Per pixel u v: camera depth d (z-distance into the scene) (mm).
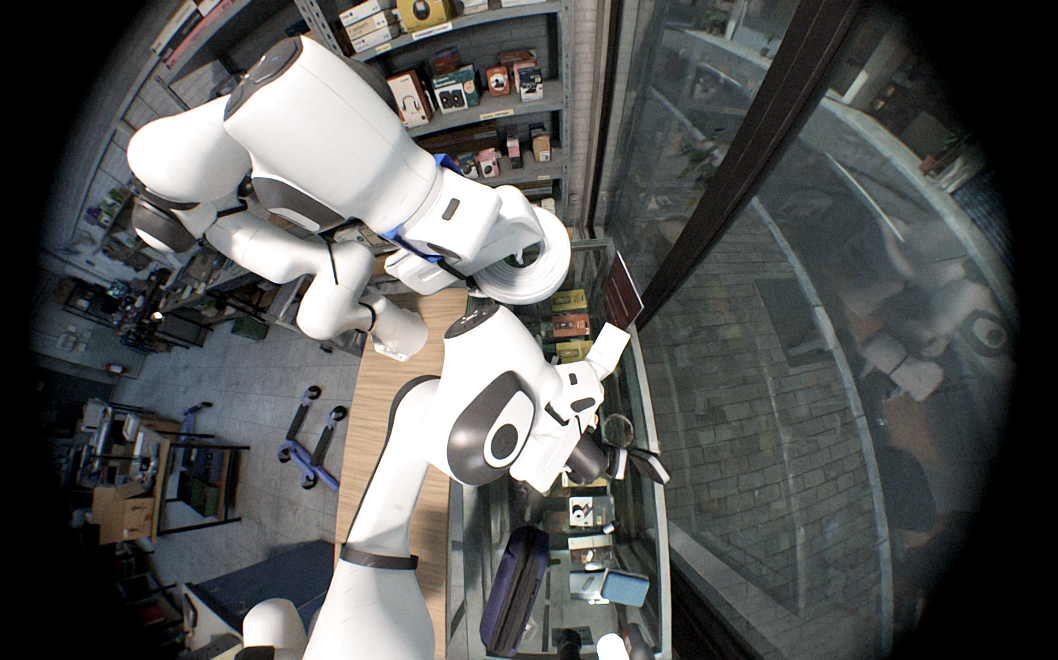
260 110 70
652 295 825
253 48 564
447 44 802
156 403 1980
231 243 294
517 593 307
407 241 187
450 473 173
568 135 931
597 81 923
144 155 102
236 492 1378
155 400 2010
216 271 1521
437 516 551
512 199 233
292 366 1835
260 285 1947
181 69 339
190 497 1097
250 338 1964
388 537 188
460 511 1055
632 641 290
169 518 1251
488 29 760
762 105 249
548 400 264
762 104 248
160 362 2347
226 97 131
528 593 297
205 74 548
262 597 558
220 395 1833
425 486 586
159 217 165
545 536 412
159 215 163
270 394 1746
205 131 129
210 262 1524
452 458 169
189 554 1096
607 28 683
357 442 655
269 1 357
